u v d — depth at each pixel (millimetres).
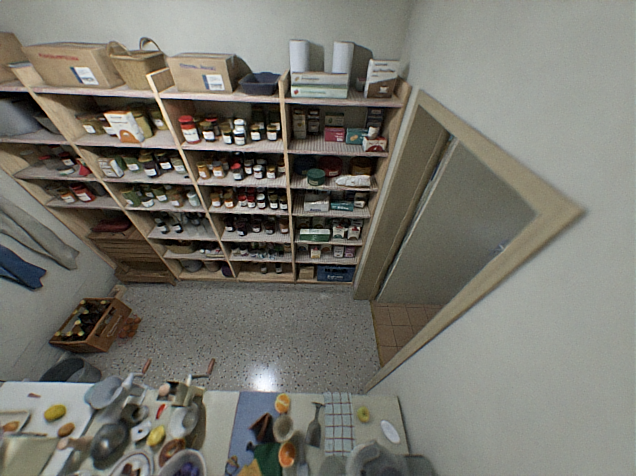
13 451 838
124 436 993
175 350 2018
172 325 2176
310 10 1161
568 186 416
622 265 340
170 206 1762
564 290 417
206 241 2303
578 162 402
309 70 1347
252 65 1335
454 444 711
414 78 1102
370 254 1843
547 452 437
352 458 890
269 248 2314
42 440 919
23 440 864
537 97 481
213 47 1277
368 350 2069
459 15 762
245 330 2164
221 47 1277
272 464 946
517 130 526
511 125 542
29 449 879
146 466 930
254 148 1366
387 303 2416
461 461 676
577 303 396
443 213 1472
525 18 516
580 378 388
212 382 1853
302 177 1640
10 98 1312
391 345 2107
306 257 2255
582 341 387
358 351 2060
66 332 1941
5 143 1504
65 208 1876
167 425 1032
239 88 1282
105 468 931
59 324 1885
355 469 829
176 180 1558
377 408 1100
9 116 1332
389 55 1288
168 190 1675
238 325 2196
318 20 1187
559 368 421
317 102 1174
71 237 1953
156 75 1141
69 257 1862
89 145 1458
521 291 502
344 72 1239
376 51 1276
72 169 1578
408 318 2302
